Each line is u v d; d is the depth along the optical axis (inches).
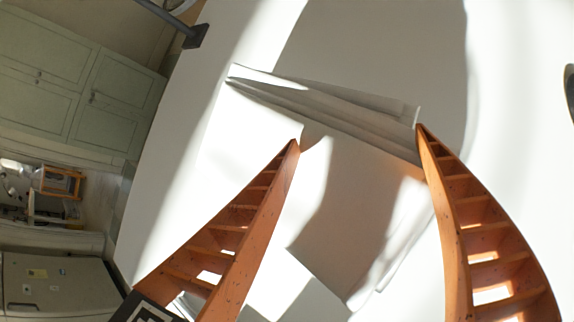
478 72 5.35
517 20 3.58
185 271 3.67
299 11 11.94
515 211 3.51
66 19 58.45
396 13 8.12
